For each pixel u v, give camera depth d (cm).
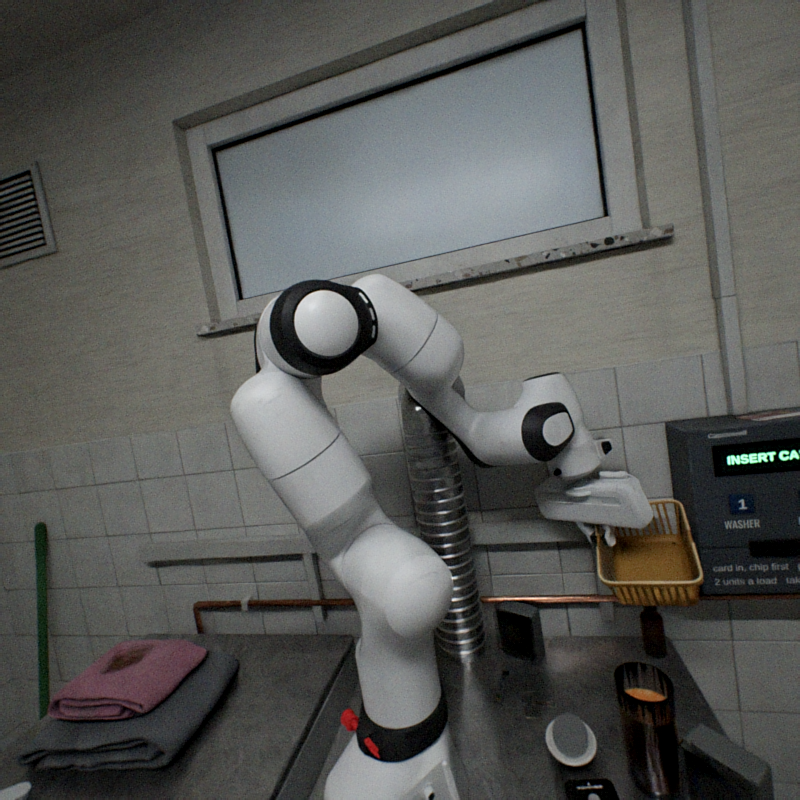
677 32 74.5
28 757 73.2
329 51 89.4
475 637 81.4
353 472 50.0
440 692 57.1
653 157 77.5
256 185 103.8
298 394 47.5
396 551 48.5
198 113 99.0
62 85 106.3
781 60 71.5
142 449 112.2
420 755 52.8
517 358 87.2
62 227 111.2
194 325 104.9
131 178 104.5
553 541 85.4
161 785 65.7
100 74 103.3
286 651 93.9
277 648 95.6
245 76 94.5
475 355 89.2
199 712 75.8
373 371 95.0
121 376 112.0
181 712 74.4
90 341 113.2
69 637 126.5
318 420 48.1
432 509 79.4
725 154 74.8
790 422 67.4
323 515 48.3
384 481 96.6
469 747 63.7
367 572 48.5
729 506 70.8
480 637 82.6
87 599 123.0
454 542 79.6
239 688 84.5
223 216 105.8
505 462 69.0
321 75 93.2
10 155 112.7
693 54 72.2
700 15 70.6
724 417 76.3
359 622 102.3
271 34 92.0
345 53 88.7
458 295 88.6
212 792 63.1
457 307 89.0
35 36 99.5
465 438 71.7
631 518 65.6
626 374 82.0
